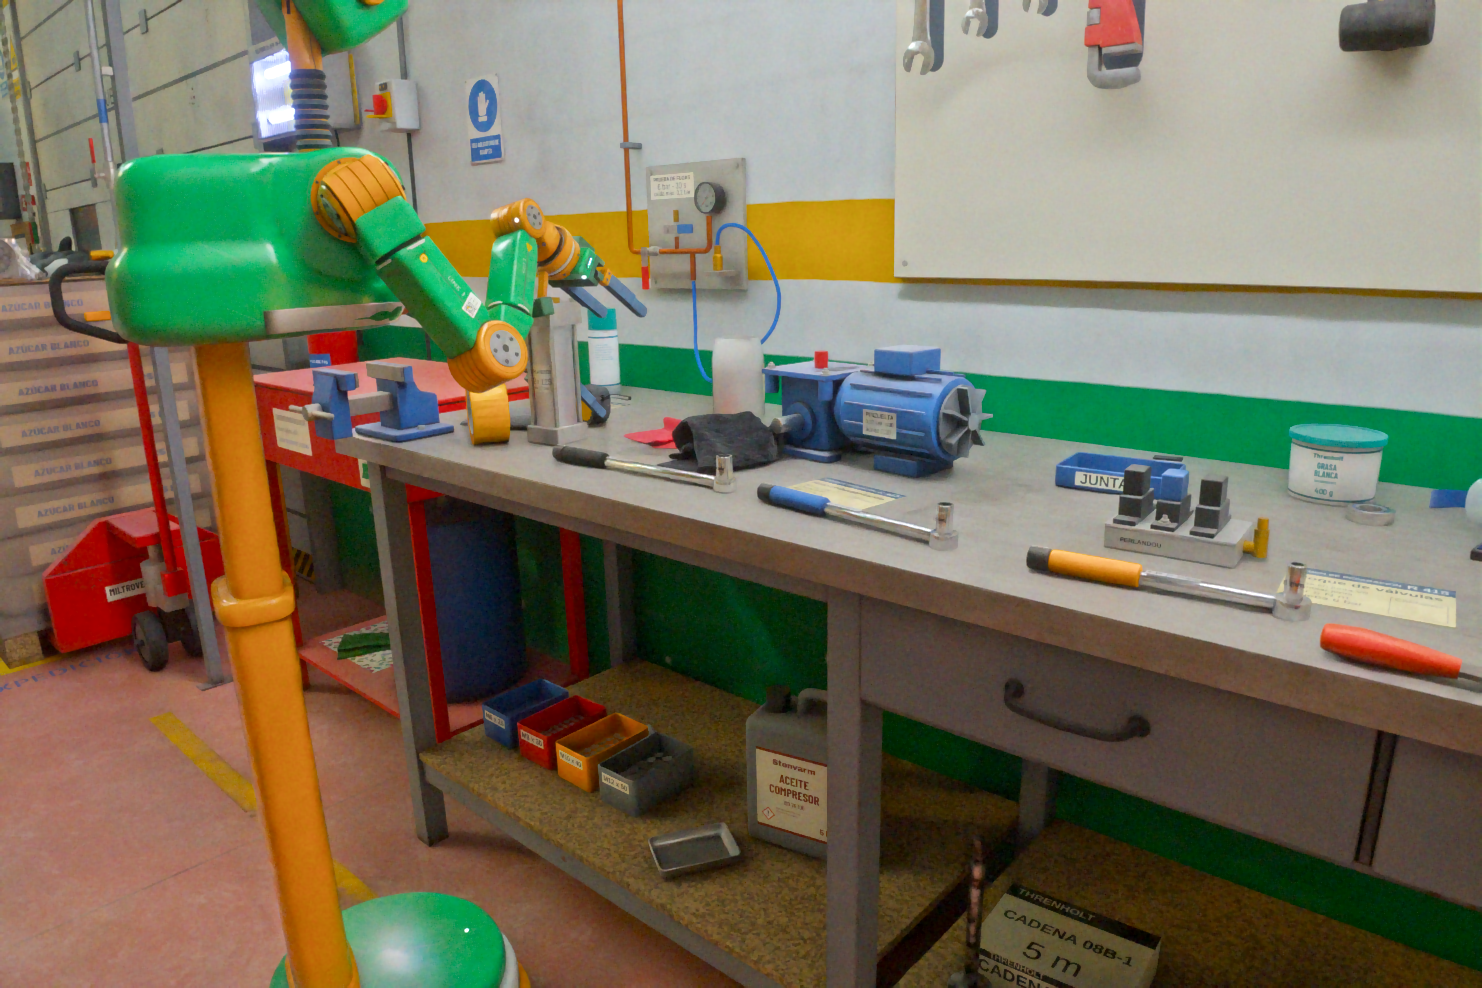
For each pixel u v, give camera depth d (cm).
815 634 204.1
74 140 456.2
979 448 153.5
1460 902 74.7
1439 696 68.7
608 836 167.0
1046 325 156.3
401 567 187.1
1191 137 133.7
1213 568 96.8
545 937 174.5
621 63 201.2
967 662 100.5
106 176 237.6
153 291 98.4
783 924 144.2
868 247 175.7
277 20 113.3
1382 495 121.6
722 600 221.0
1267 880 149.9
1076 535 108.5
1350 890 141.4
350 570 350.7
